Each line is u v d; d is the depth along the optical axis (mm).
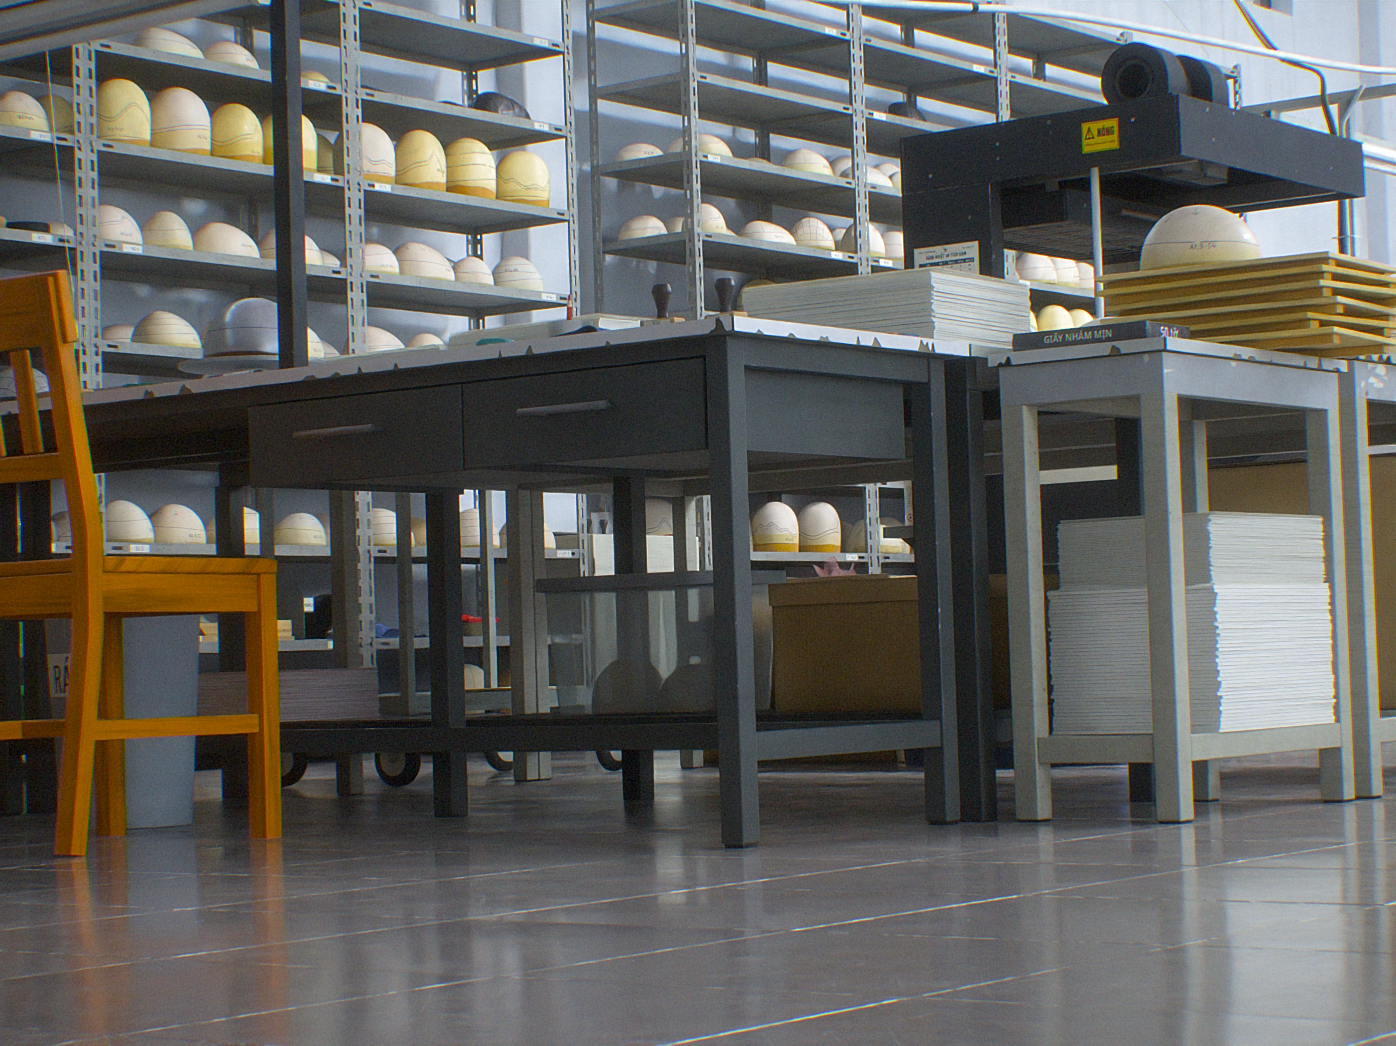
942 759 4599
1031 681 4597
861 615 4987
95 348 8093
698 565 10138
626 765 5773
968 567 4677
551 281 10282
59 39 5058
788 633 5072
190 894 3654
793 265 11207
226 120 8602
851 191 11261
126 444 5748
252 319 5255
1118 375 4513
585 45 10686
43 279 4532
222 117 8609
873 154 12098
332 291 9395
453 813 5333
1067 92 12250
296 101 4800
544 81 10310
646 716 5163
